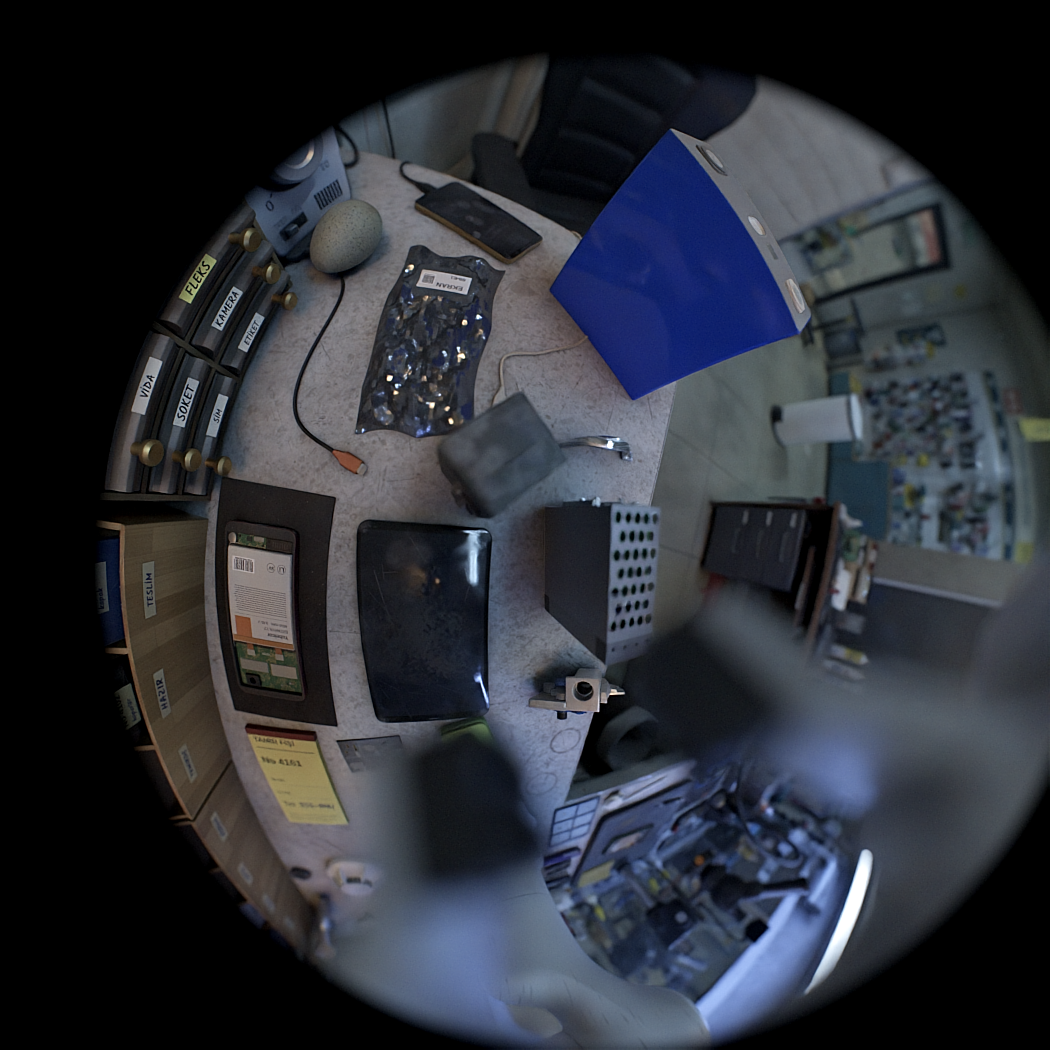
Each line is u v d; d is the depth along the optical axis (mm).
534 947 102
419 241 143
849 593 1031
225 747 95
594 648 191
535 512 265
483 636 245
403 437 191
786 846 540
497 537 249
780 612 1460
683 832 640
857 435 1391
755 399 1724
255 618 127
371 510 186
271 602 136
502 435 143
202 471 79
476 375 212
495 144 157
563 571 233
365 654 186
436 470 211
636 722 907
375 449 180
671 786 509
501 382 221
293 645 148
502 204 167
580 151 256
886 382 2162
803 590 984
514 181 203
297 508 148
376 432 177
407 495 201
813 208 364
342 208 66
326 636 171
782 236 527
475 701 246
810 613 1075
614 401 291
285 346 111
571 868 394
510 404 142
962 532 1489
